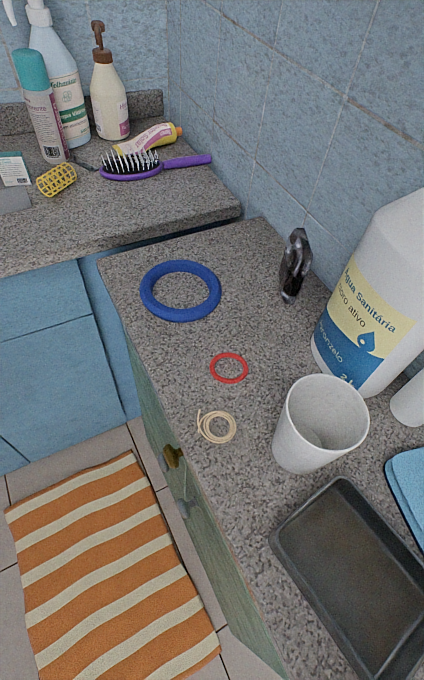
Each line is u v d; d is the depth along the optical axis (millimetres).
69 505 1079
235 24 532
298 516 346
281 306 508
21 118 694
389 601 314
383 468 383
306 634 297
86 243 553
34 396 819
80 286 639
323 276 549
